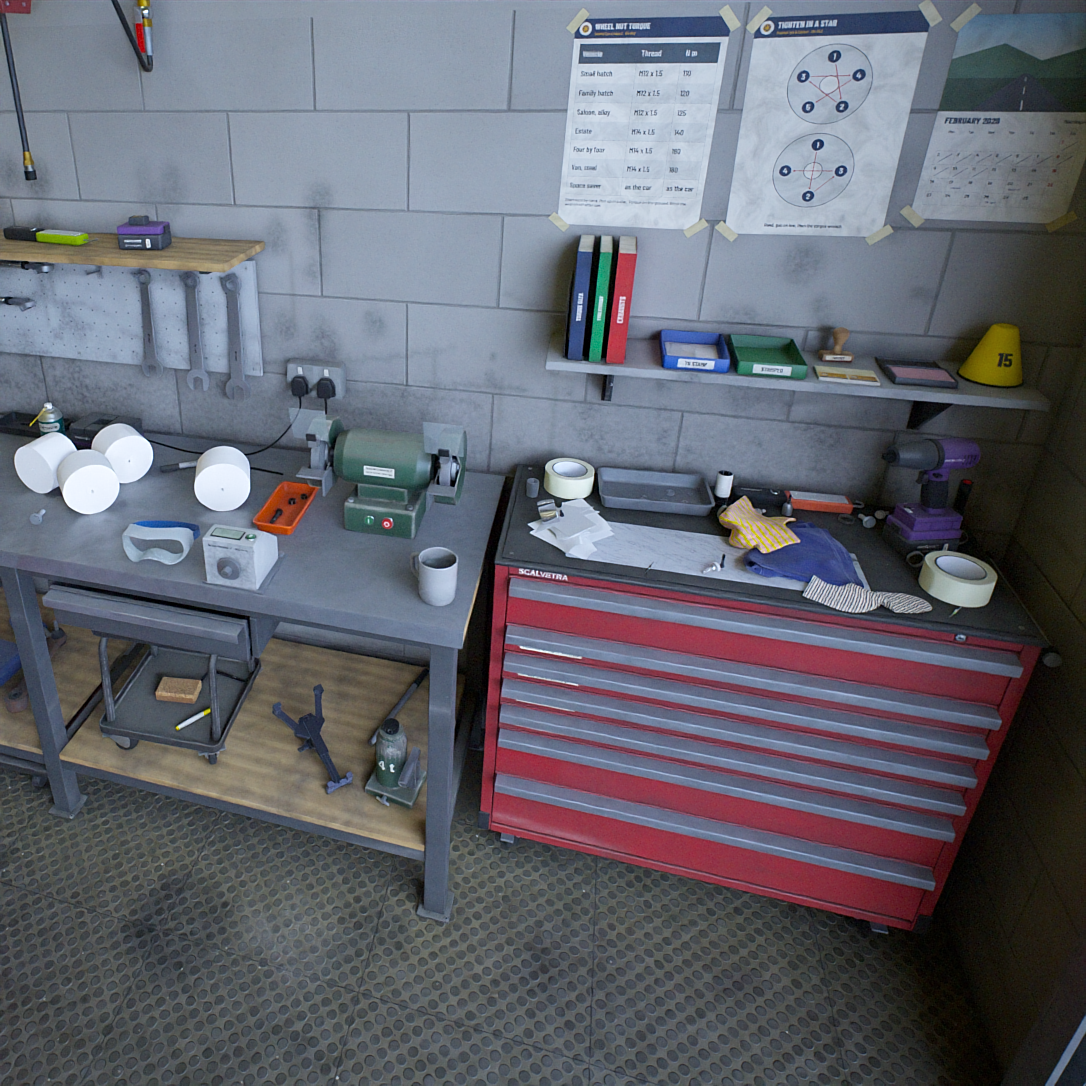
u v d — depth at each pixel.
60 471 2.023
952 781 1.590
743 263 1.787
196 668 2.358
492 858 2.139
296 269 2.104
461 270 1.978
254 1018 1.801
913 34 1.540
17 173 2.233
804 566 1.642
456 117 1.841
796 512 1.864
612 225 1.835
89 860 2.161
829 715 1.631
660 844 1.915
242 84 1.953
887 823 1.671
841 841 1.762
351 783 2.089
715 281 1.819
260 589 1.718
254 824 2.249
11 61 1.691
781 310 1.803
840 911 1.841
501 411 2.095
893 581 1.624
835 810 1.695
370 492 1.906
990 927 1.766
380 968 1.892
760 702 1.667
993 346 1.609
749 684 1.636
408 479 1.833
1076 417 1.653
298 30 1.866
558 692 1.809
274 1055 1.735
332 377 2.152
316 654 2.532
